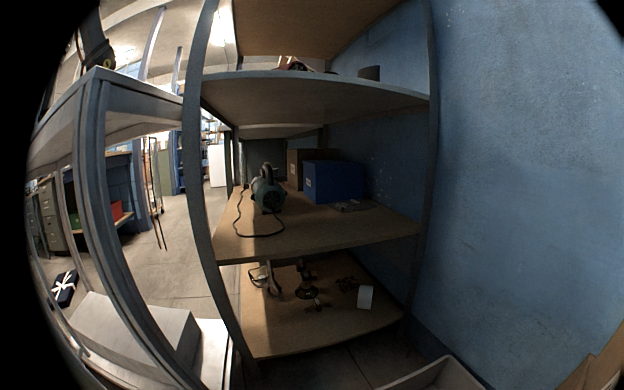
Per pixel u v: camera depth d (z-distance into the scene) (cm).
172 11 106.4
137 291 16.1
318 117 93.5
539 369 21.0
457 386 38.5
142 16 65.3
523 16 17.5
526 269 30.8
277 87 39.5
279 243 46.7
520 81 26.2
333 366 58.9
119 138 30.5
